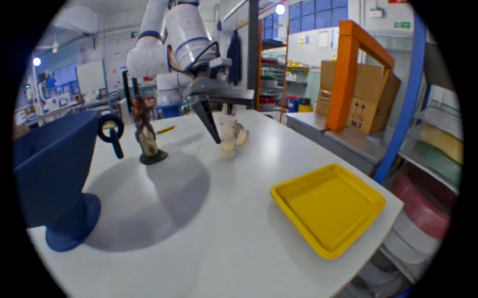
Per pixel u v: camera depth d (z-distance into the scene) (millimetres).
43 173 63
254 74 1794
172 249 154
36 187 56
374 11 1321
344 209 202
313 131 690
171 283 115
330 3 2125
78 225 132
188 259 145
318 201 225
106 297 77
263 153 374
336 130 616
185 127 536
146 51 344
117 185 246
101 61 1123
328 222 185
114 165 305
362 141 534
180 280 120
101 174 269
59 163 82
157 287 107
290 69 4022
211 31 5373
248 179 285
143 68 364
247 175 296
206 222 197
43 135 144
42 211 66
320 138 655
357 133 620
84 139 117
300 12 3012
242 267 140
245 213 213
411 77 205
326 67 734
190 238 172
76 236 122
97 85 1221
